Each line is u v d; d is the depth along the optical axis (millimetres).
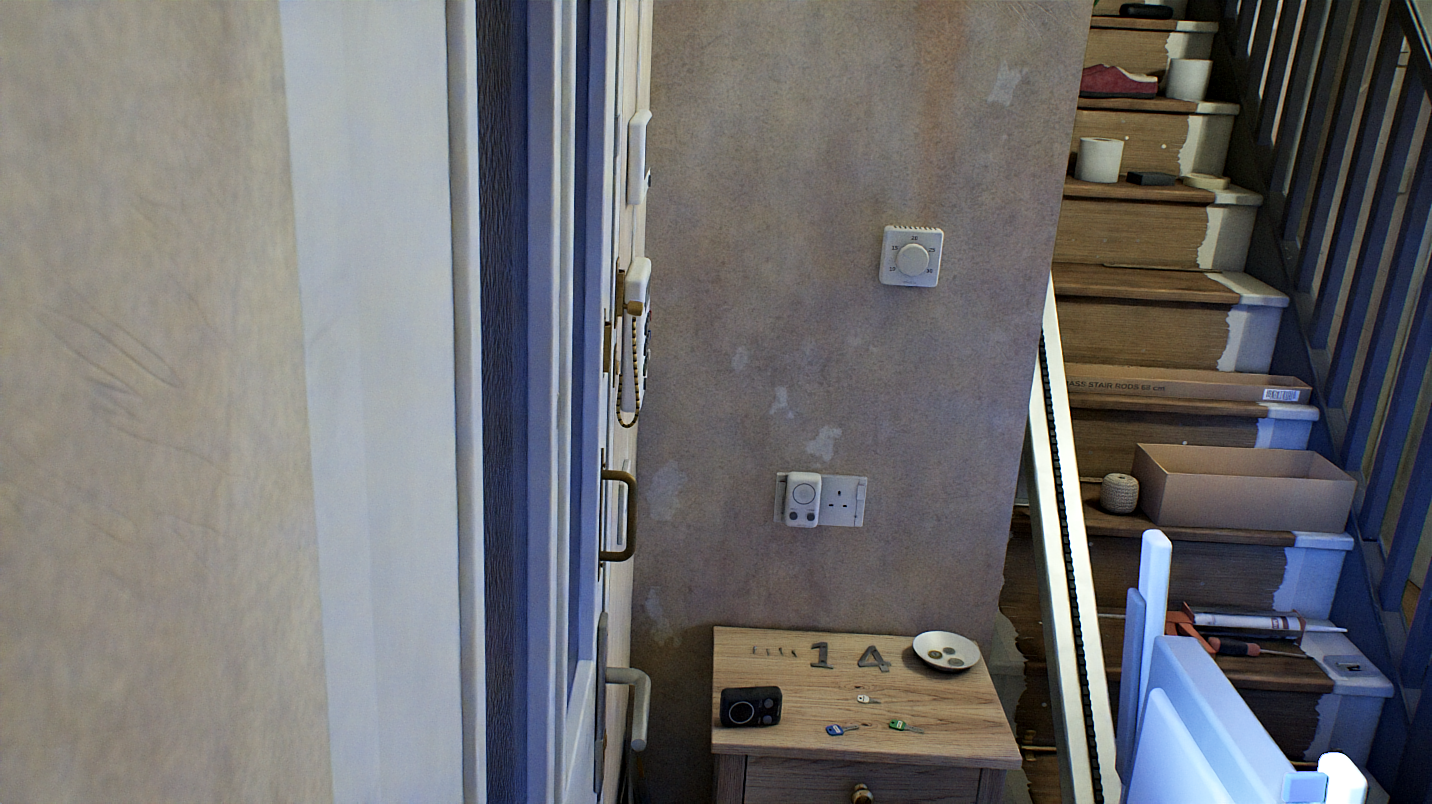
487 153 696
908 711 1727
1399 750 2225
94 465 191
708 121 1662
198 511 232
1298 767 2316
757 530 1881
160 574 217
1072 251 2954
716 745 1631
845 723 1689
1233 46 3103
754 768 1664
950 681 1810
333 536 319
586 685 1141
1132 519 2437
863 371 1787
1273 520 2414
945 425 1816
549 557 785
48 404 177
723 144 1673
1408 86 2313
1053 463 2290
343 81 307
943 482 1849
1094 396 2571
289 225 273
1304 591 2468
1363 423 2421
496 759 855
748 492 1859
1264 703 2284
